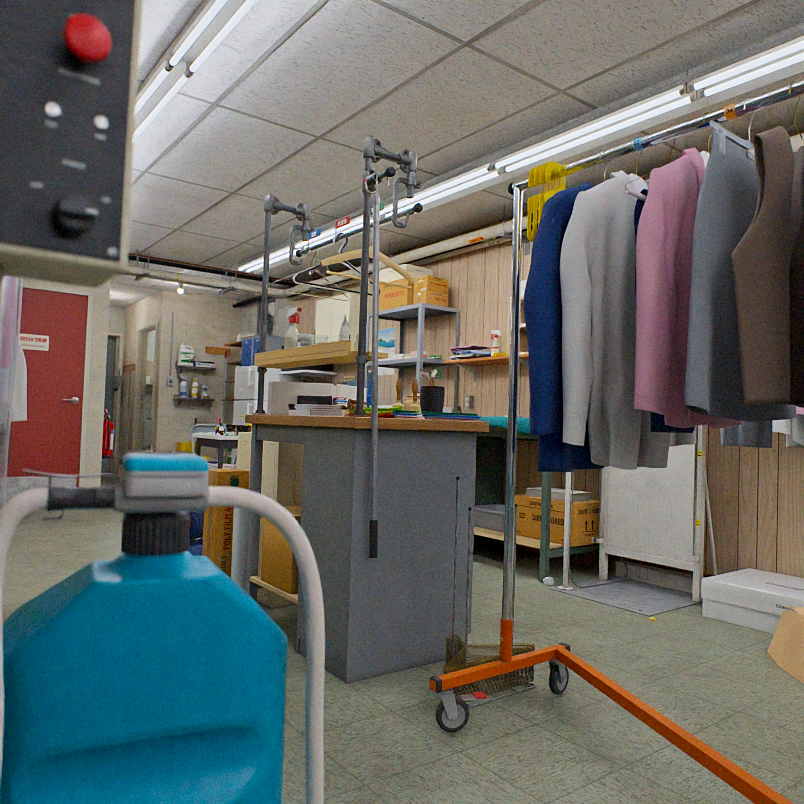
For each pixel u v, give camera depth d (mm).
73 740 855
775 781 1681
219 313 8902
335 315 6498
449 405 5544
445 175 4211
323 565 2401
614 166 4021
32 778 856
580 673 2033
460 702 1912
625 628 2976
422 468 2450
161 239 6028
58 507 836
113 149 638
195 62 2816
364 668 2289
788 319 1368
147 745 909
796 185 1482
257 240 5970
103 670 872
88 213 594
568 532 3669
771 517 3457
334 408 2555
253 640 967
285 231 5654
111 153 637
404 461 2400
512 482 2071
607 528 3924
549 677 2196
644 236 1453
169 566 932
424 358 5252
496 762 1747
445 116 3440
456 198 4395
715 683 2344
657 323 1448
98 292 6595
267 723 989
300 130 3666
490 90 3157
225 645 941
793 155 1399
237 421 7387
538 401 1635
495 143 3756
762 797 1329
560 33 2676
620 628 2974
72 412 6446
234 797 946
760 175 1381
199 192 4735
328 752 1772
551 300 1651
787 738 1925
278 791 1025
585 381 1611
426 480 2460
